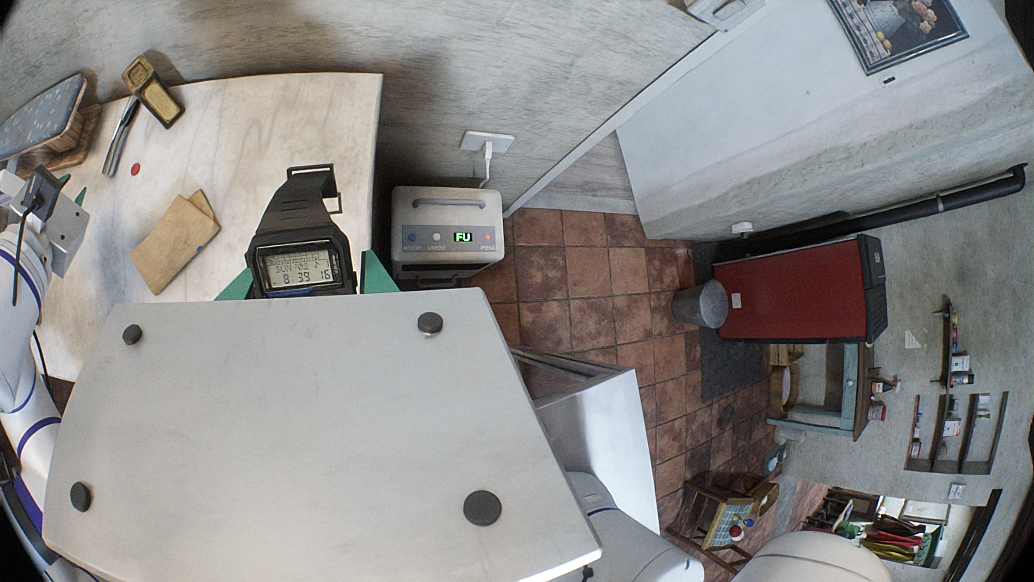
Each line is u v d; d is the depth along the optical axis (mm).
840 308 1122
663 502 1581
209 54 305
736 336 1712
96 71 178
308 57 397
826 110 760
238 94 358
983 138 290
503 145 778
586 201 1645
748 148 1092
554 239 1545
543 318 1469
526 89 577
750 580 94
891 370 1380
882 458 1277
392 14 358
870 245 1032
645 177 1664
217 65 334
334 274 106
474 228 889
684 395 1723
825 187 887
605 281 1618
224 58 328
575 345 1508
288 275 99
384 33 391
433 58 466
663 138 1493
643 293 1703
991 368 603
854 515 2091
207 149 335
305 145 396
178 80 319
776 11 787
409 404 58
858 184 837
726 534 1337
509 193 1163
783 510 2112
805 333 1300
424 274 1138
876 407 1378
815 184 880
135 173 274
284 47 359
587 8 380
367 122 435
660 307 1732
